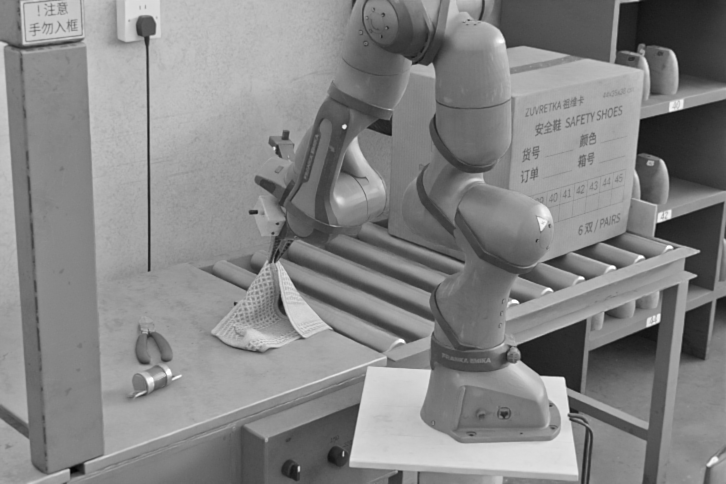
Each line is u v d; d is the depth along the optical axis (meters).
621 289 2.820
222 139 2.935
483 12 1.929
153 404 2.118
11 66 1.710
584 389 3.468
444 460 1.961
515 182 2.667
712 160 3.701
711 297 3.791
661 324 2.962
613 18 3.131
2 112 2.551
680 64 3.713
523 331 2.613
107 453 1.960
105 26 2.656
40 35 1.697
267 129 3.016
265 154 3.032
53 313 1.823
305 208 2.081
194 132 2.877
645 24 3.773
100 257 2.796
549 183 2.747
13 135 1.746
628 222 3.045
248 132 2.980
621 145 2.892
